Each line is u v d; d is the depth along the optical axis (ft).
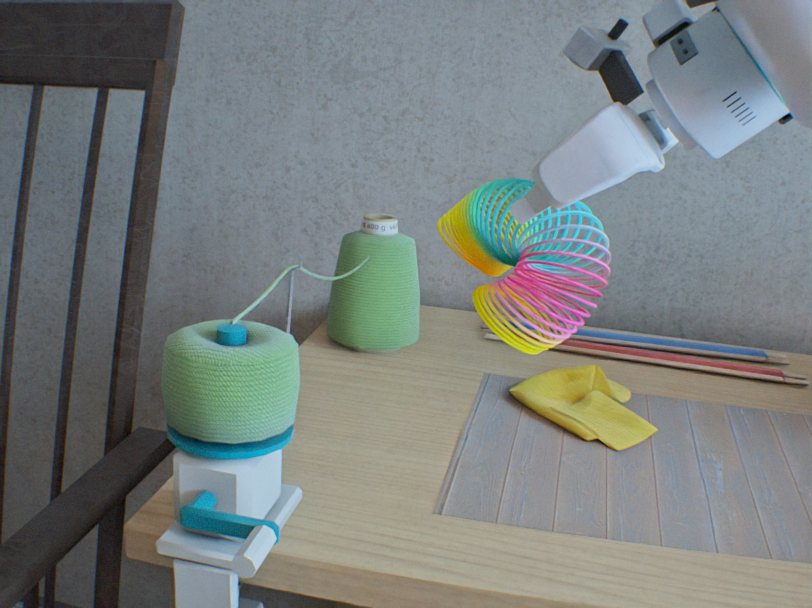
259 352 1.900
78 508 2.636
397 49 3.696
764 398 3.167
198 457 1.945
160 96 3.091
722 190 3.590
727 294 3.701
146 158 3.102
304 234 3.998
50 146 4.127
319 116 3.839
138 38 3.097
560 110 3.635
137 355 3.178
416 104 3.744
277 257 4.053
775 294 3.658
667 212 3.660
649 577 2.033
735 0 1.766
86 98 4.025
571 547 2.147
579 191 2.153
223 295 4.157
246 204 4.013
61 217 4.217
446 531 2.186
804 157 3.483
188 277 4.167
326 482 2.381
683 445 2.741
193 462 1.941
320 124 3.848
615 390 3.127
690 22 2.218
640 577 2.032
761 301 3.679
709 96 2.117
